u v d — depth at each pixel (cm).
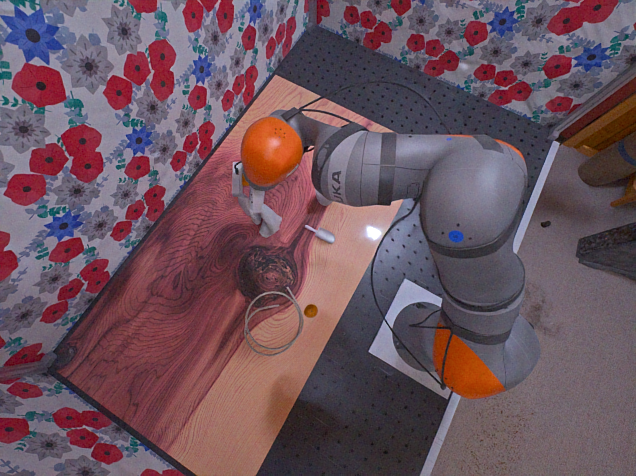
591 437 159.6
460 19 104.9
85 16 58.3
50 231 74.4
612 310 179.3
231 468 86.8
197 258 105.1
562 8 88.2
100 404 91.7
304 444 89.0
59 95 61.1
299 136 56.4
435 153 42.3
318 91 127.2
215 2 84.2
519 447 158.0
